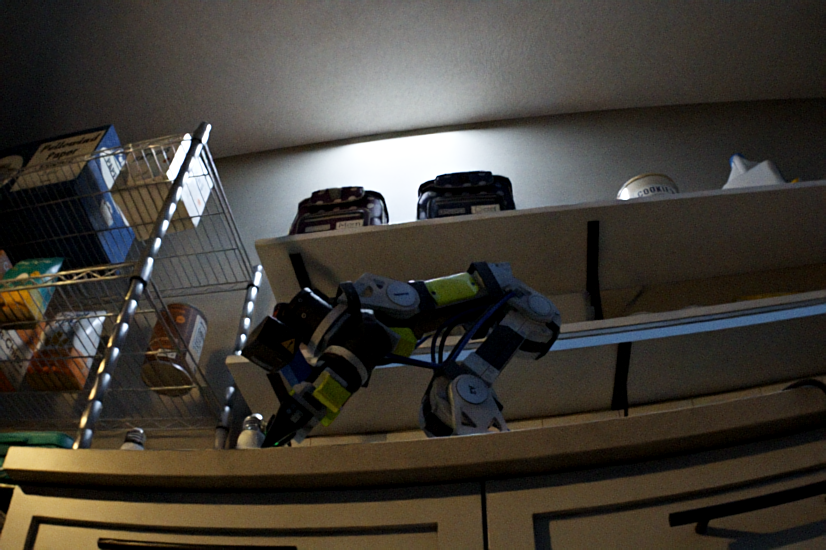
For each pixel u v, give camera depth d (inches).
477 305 36.61
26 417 59.02
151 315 67.26
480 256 58.21
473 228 56.22
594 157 75.65
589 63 78.49
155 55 77.36
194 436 55.41
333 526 22.47
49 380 52.93
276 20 75.04
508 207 60.34
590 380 49.26
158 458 24.22
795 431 21.95
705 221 55.47
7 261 55.07
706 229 56.05
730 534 19.99
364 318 31.45
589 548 20.76
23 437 34.52
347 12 74.59
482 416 29.75
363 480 23.20
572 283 60.26
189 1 72.90
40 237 63.43
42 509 23.94
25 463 24.56
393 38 76.82
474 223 55.88
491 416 29.92
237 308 66.19
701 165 72.06
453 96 81.90
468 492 22.76
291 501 23.39
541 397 50.52
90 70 78.15
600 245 57.34
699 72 78.50
